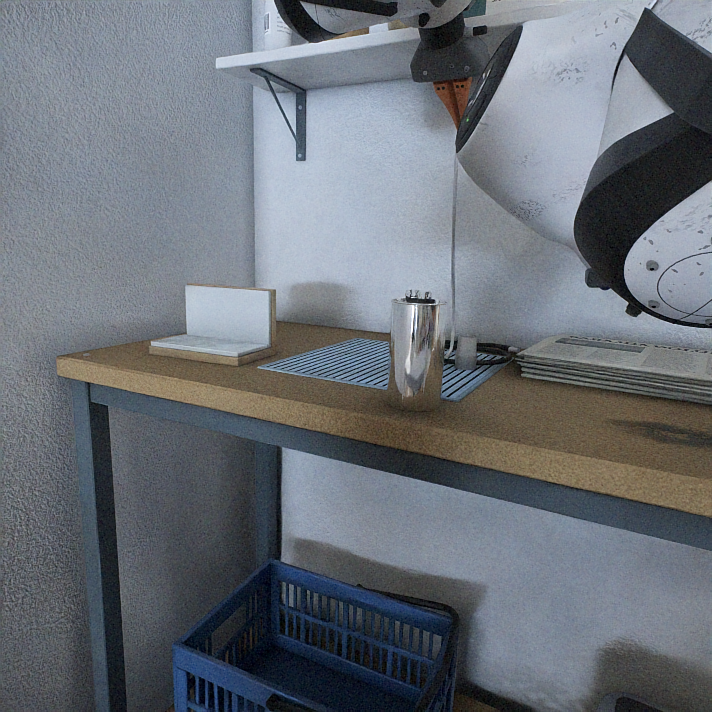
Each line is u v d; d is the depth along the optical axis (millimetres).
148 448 992
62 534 858
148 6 878
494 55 299
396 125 996
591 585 978
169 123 943
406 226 1021
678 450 485
